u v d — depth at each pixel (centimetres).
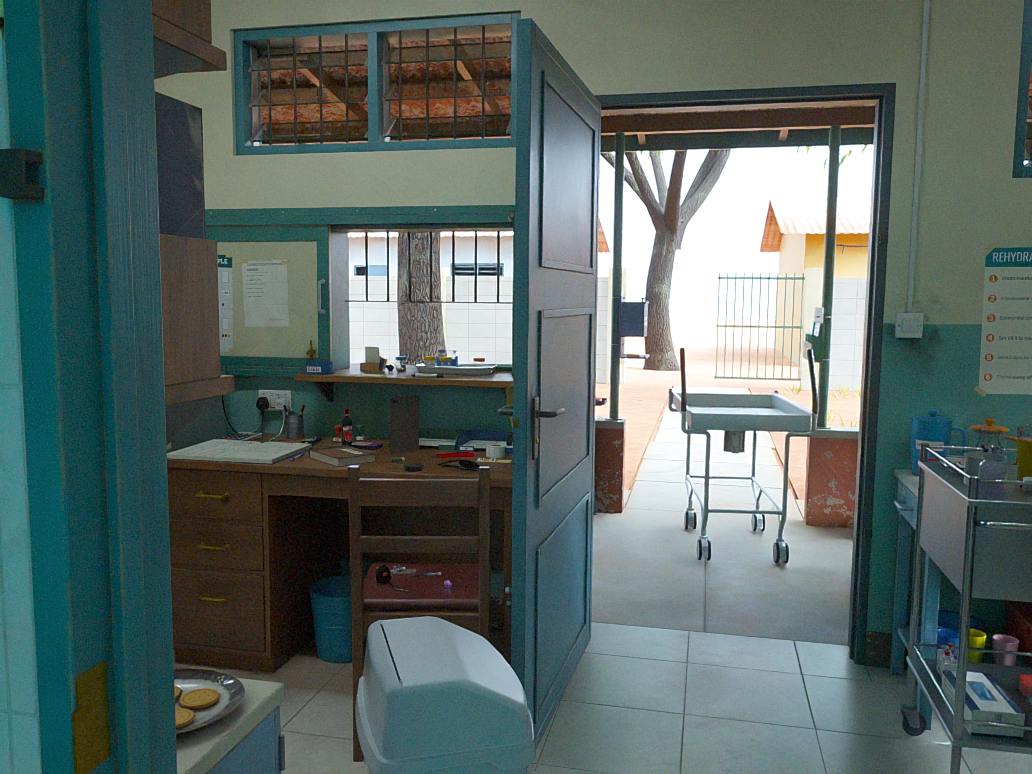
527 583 235.7
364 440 343.5
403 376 330.4
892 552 310.0
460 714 152.6
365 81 512.4
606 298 1327.5
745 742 260.5
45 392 62.4
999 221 291.7
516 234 224.8
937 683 234.2
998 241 292.3
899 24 292.4
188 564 305.4
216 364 100.5
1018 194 289.6
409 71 501.0
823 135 539.6
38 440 62.9
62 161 61.7
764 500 573.5
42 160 60.5
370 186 339.9
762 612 368.5
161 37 88.7
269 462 293.7
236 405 362.6
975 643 273.0
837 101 303.8
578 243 285.8
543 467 249.6
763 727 269.7
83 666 65.5
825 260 498.1
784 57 301.5
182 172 98.2
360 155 339.5
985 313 295.3
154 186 71.9
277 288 349.6
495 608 345.9
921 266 298.4
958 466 244.8
